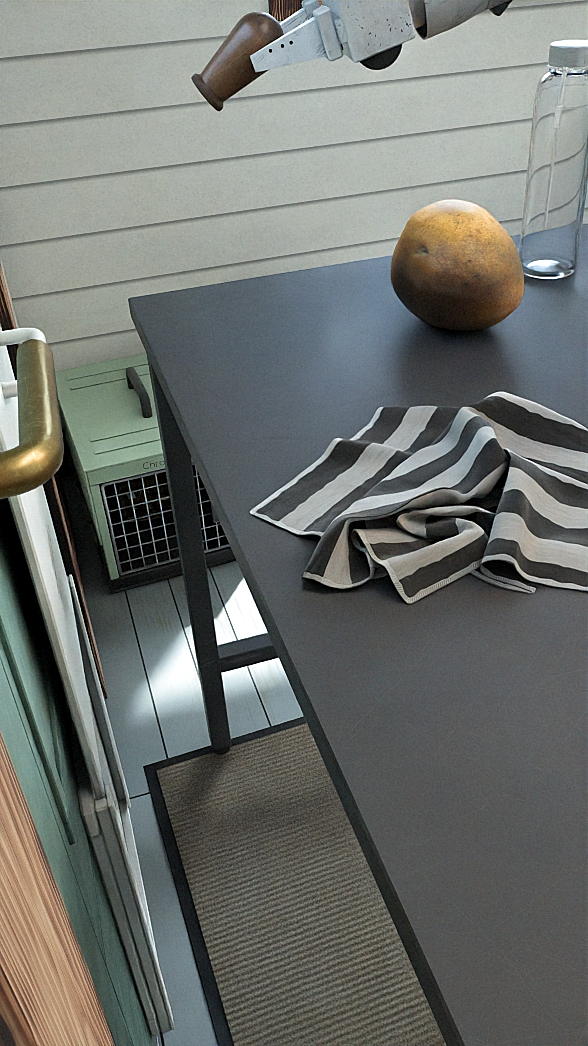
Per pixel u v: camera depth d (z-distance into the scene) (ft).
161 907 4.013
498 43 6.288
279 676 5.156
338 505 2.119
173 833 4.316
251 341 2.935
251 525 2.082
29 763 1.664
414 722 1.569
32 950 0.829
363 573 1.902
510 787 1.447
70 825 2.014
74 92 5.631
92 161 5.887
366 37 2.200
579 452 2.238
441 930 1.256
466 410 2.226
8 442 1.947
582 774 1.461
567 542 1.920
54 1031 0.848
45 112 5.642
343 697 1.626
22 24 5.345
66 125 5.720
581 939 1.235
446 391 2.579
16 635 1.926
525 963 1.212
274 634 1.811
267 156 6.222
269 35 2.250
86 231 6.121
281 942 3.833
